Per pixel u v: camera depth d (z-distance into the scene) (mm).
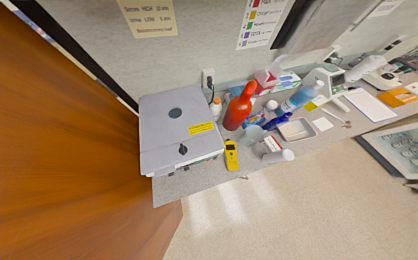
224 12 381
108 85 480
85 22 307
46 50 293
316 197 1209
